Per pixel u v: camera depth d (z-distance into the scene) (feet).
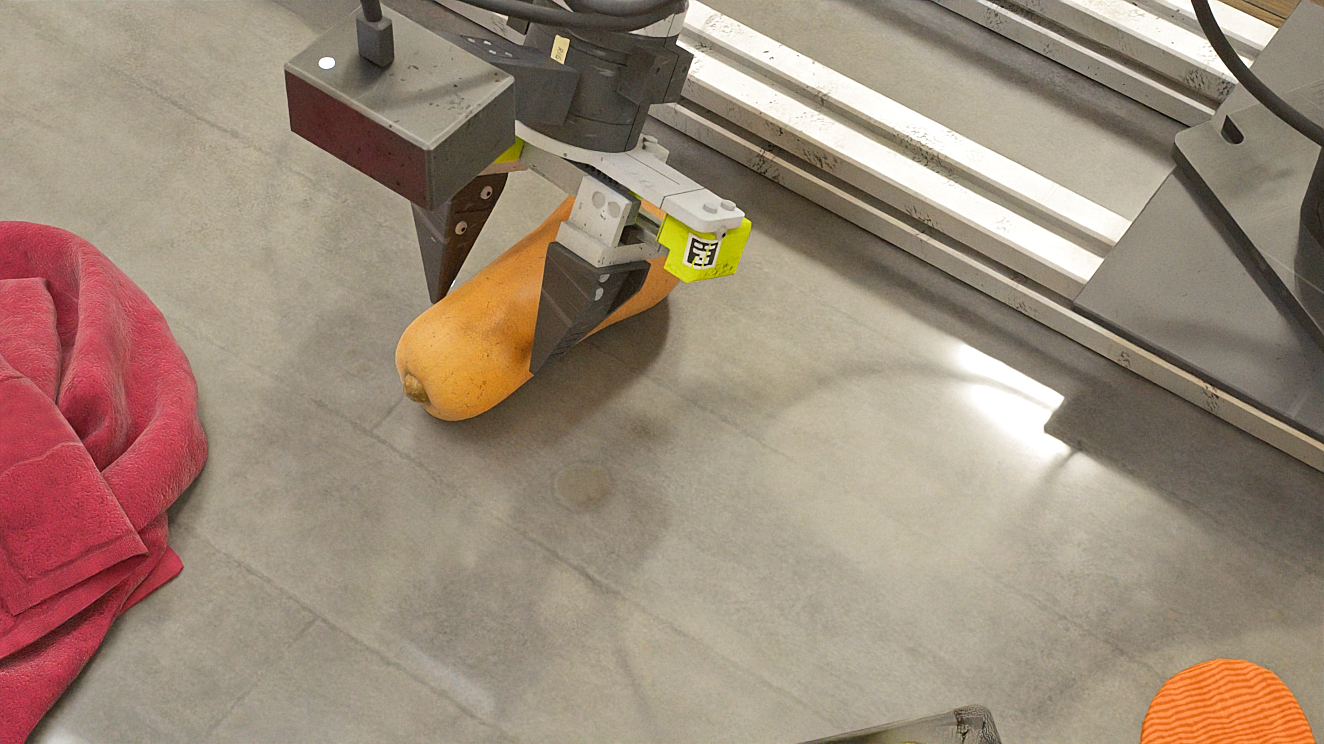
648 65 2.885
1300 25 3.372
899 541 3.051
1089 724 2.899
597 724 2.899
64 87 3.507
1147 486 3.100
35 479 2.934
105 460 3.038
